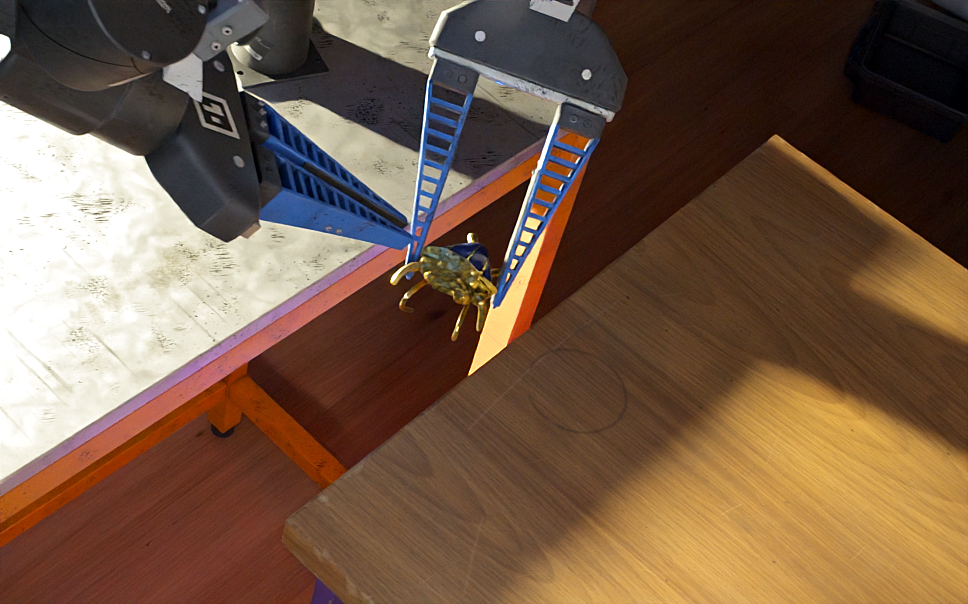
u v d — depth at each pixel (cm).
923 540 105.2
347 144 114.6
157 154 63.0
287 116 115.2
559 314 112.4
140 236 103.7
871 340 117.8
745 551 101.2
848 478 107.6
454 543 96.6
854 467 108.5
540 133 120.4
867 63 285.5
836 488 106.7
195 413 193.5
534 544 97.9
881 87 284.4
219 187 62.3
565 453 103.6
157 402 97.6
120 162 108.0
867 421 111.8
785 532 103.1
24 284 98.6
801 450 108.5
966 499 108.7
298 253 105.8
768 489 105.3
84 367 95.2
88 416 92.7
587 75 77.9
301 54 117.9
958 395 115.8
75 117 59.8
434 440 101.9
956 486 109.4
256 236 106.0
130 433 97.5
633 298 115.2
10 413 91.6
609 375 109.3
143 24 53.9
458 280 77.9
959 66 305.9
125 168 107.8
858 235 126.1
